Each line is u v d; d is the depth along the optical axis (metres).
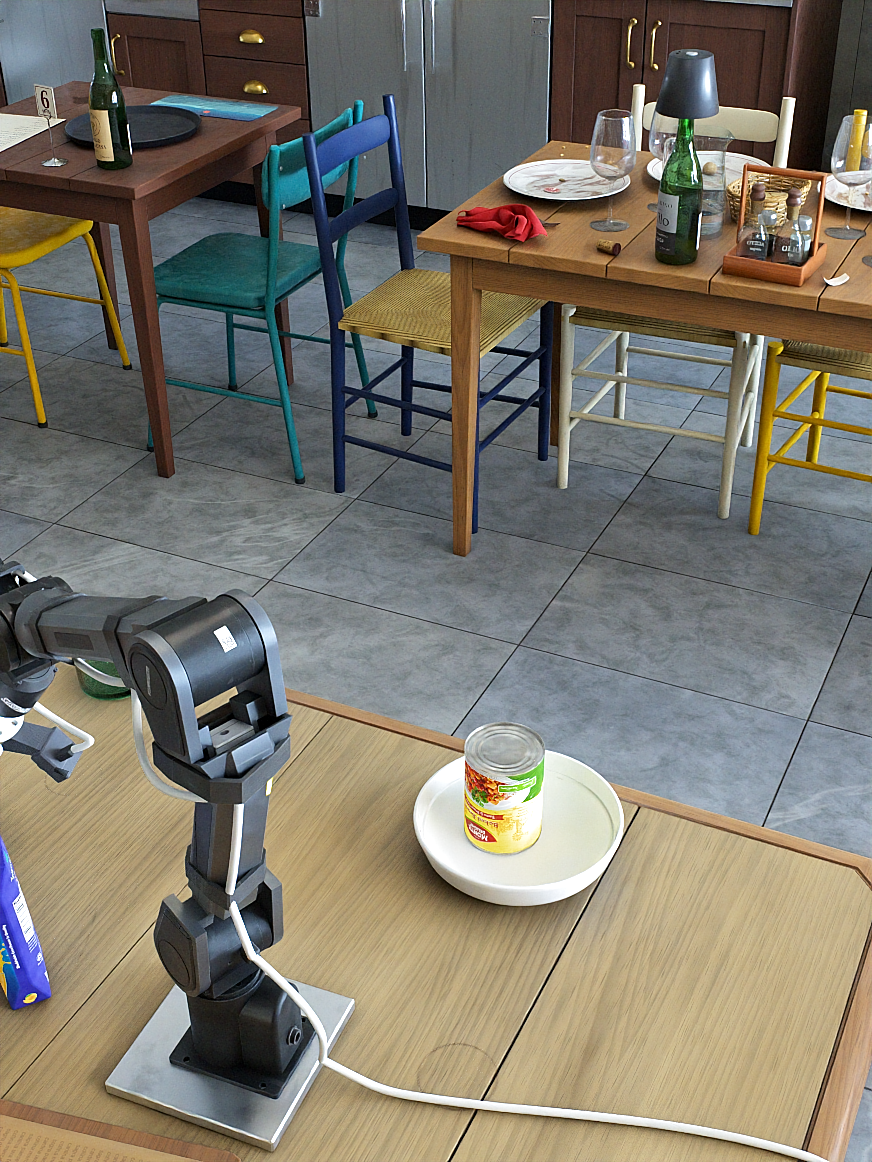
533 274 2.863
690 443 3.747
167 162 3.320
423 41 4.731
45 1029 1.231
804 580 3.191
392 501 3.518
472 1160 1.118
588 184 3.111
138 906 1.350
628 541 3.342
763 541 3.333
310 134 3.099
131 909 1.347
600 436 3.788
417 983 1.267
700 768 2.664
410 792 1.478
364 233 5.134
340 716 1.589
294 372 4.155
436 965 1.284
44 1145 1.122
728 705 2.821
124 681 1.020
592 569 3.245
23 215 3.920
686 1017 1.230
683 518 3.426
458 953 1.295
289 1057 1.175
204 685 0.938
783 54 4.251
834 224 2.895
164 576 3.248
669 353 3.675
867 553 3.282
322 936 1.315
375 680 2.909
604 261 2.742
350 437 3.461
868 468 3.618
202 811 1.007
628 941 1.304
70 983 1.273
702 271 2.690
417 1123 1.146
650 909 1.336
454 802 1.442
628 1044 1.208
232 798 0.963
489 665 2.945
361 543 3.355
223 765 0.959
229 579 3.233
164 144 3.427
